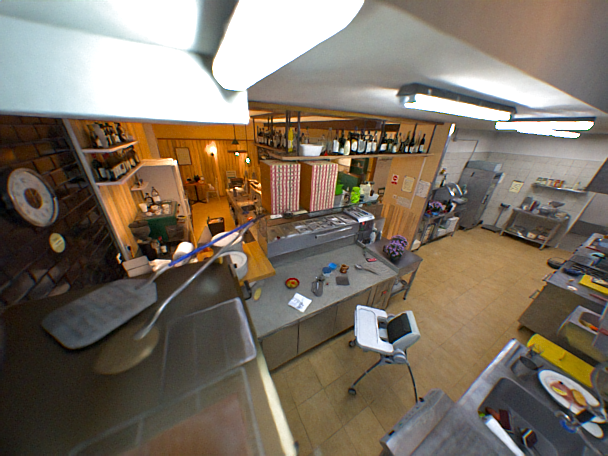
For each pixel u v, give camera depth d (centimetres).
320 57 62.9
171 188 347.8
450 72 71.5
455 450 110.4
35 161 123.0
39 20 47.2
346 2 23.6
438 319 292.8
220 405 50.2
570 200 471.4
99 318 82.5
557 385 141.3
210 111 71.8
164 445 43.5
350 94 120.8
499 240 531.2
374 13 38.7
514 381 142.8
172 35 52.1
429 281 368.9
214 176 728.0
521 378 145.0
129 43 56.1
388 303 316.7
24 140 118.1
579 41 78.6
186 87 65.9
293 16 23.9
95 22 47.0
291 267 257.4
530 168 518.9
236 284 105.9
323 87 105.1
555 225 498.5
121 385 63.0
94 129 178.8
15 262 98.1
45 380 63.3
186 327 79.9
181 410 58.1
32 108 52.7
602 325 155.2
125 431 53.6
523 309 316.8
